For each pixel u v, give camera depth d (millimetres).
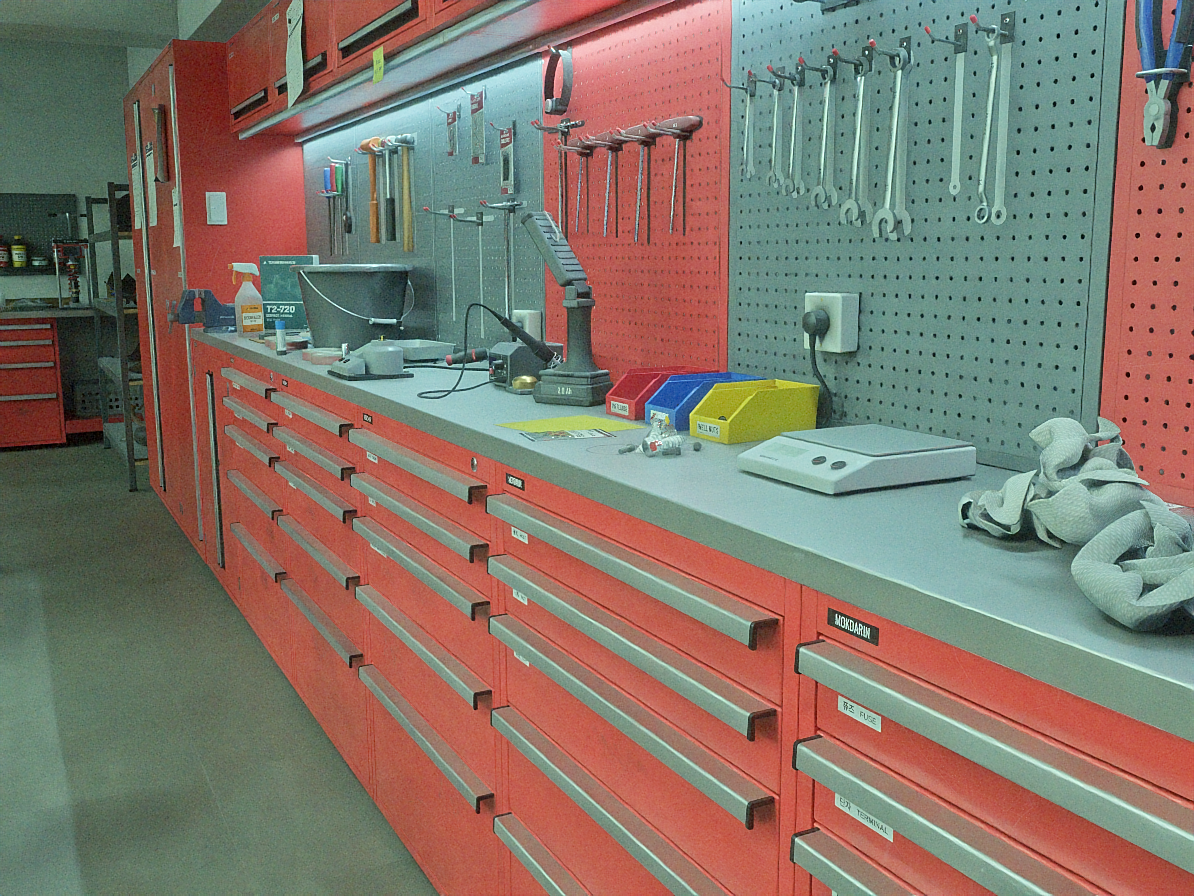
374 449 2214
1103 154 1280
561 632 1585
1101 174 1284
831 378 1733
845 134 1659
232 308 4124
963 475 1375
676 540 1288
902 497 1287
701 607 1194
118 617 4001
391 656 2337
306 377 2774
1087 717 805
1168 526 902
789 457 1387
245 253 4438
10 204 7727
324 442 2685
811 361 1687
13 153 7710
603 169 2316
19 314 7245
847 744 1055
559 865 1654
